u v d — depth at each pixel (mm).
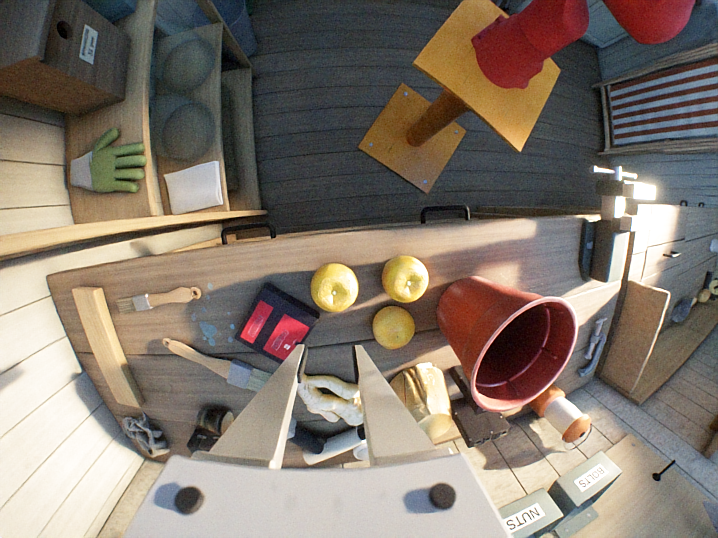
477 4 384
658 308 378
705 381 350
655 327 383
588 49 1124
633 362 437
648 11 121
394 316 318
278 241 307
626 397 445
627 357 457
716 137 570
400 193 1182
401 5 922
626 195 289
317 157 1072
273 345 317
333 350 358
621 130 1097
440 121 762
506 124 470
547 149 1258
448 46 406
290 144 1035
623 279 481
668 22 115
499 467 384
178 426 348
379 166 1132
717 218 591
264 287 295
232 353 334
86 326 253
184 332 309
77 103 214
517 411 462
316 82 978
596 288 445
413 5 929
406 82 1045
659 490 190
